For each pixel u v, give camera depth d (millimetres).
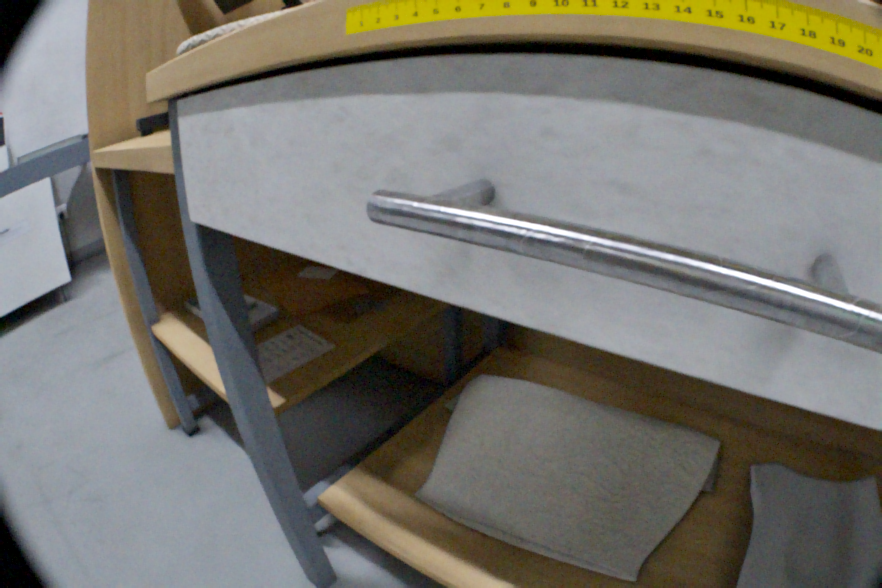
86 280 1893
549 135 155
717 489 585
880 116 85
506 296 192
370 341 825
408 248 213
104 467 834
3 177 1176
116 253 802
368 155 206
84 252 2177
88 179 2089
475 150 174
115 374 1191
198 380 1062
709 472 593
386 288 1020
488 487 622
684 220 139
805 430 695
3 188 1191
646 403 790
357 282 1049
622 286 161
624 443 665
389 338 848
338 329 862
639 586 458
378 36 171
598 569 487
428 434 738
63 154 1450
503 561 515
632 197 147
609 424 689
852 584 321
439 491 615
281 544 747
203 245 392
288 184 249
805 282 89
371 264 231
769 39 95
